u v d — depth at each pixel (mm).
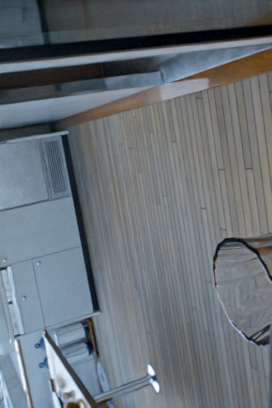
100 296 4597
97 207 4089
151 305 3395
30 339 5063
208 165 2304
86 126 3905
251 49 1839
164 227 2917
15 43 1188
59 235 4464
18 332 4382
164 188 2804
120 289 3976
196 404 3030
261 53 1794
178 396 3283
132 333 3927
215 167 2251
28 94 2260
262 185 1954
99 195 3969
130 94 2930
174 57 2382
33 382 5112
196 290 2698
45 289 4451
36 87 2272
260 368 2255
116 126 3297
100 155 3734
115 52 1286
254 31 1429
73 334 5017
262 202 1977
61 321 4535
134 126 3016
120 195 3509
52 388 3662
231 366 2509
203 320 2696
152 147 2838
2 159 4209
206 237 2468
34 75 3151
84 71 3282
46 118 4031
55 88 2308
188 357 2992
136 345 3896
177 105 2459
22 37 1194
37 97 2278
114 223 3765
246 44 1588
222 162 2188
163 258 3029
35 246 4383
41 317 4456
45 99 2294
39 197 4363
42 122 4617
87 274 4676
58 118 4368
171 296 3038
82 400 2721
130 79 2456
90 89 2377
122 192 3458
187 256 2713
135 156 3101
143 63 2716
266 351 2179
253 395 2365
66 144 4496
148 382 3647
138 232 3332
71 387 2964
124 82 2444
